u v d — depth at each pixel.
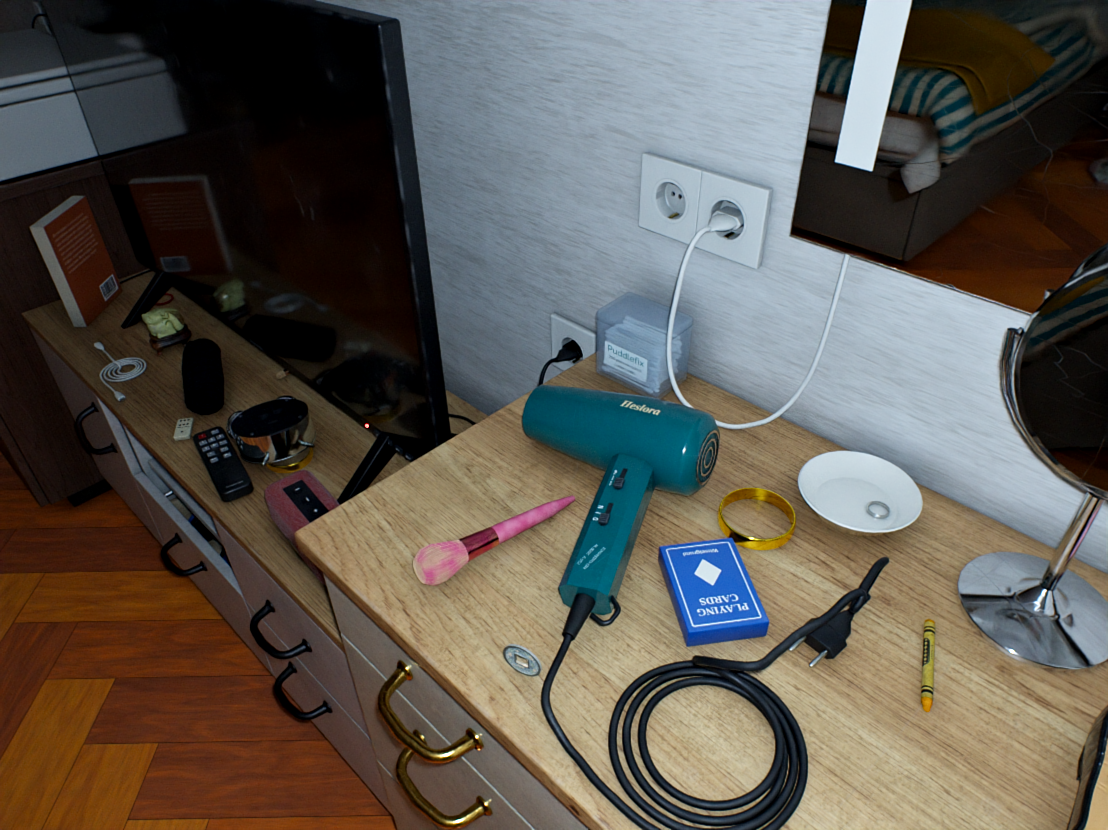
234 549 1.127
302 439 1.168
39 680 1.499
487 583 0.686
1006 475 0.713
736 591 0.649
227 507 1.113
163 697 1.465
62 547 1.770
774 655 0.540
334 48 0.774
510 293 1.120
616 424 0.741
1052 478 0.684
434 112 1.058
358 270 0.945
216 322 1.516
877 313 0.731
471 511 0.756
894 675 0.607
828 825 0.519
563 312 1.055
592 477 0.791
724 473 0.792
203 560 1.353
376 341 0.996
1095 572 0.683
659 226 0.858
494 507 0.760
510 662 0.614
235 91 0.962
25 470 1.734
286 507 1.012
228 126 1.020
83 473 1.830
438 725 0.728
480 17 0.919
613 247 0.934
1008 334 0.574
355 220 0.897
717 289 0.852
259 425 1.159
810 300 0.776
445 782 0.801
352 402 1.139
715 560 0.676
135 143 1.294
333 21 0.755
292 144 0.921
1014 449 0.696
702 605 0.639
